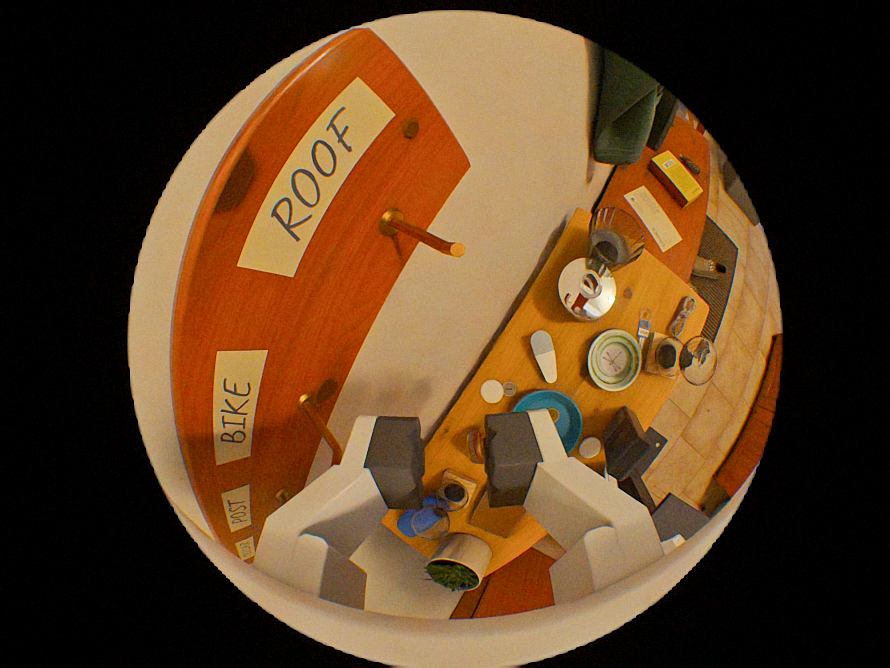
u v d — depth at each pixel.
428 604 0.605
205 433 0.059
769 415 0.415
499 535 0.422
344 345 0.117
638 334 0.360
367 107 0.050
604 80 0.144
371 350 0.174
